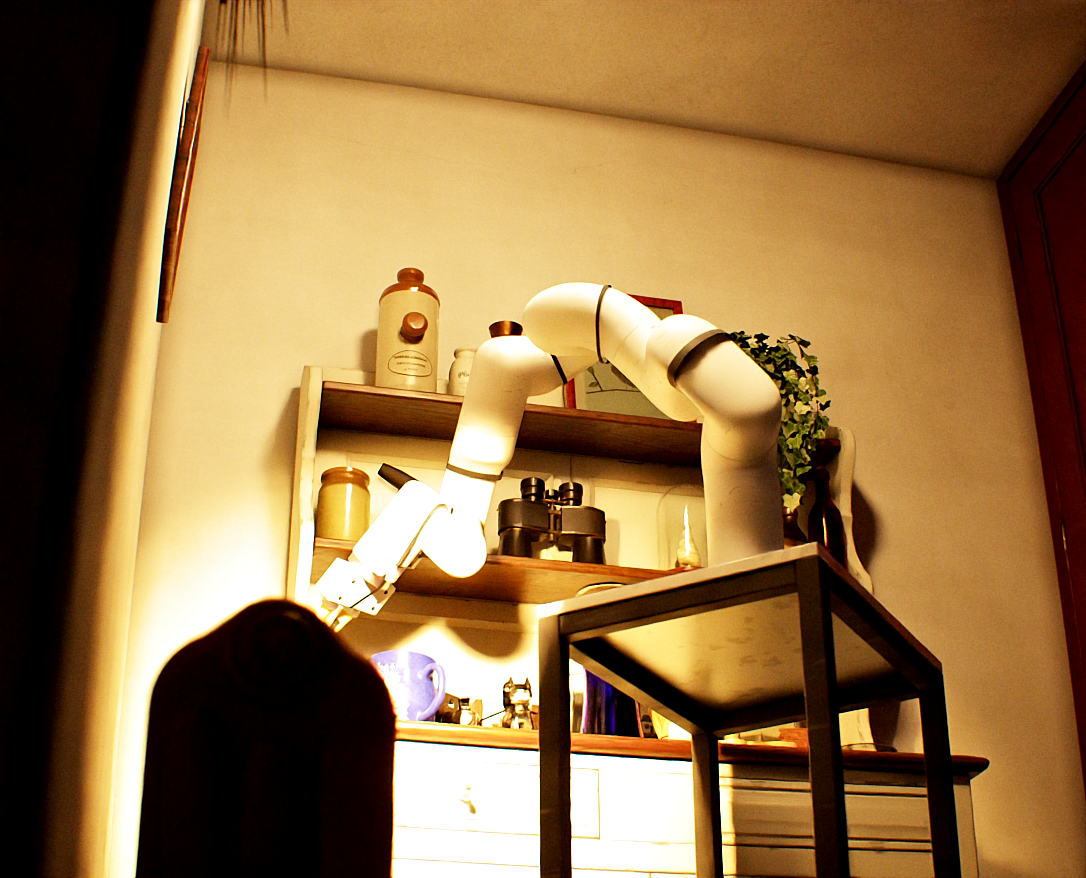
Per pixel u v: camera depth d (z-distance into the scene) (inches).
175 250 86.29
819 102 133.18
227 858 37.15
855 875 92.61
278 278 120.41
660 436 115.84
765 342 128.39
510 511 110.14
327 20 124.02
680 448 117.38
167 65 28.93
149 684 104.88
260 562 110.48
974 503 126.60
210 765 37.72
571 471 117.48
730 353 84.54
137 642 105.91
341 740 38.81
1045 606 124.08
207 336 116.92
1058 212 131.58
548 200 129.34
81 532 22.81
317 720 39.15
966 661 120.29
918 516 124.81
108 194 25.19
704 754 89.53
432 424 113.97
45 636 21.92
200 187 122.23
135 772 102.13
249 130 125.54
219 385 115.47
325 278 121.37
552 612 78.28
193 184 122.20
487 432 93.59
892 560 122.54
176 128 81.37
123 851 99.73
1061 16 123.81
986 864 113.46
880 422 127.75
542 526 110.34
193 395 114.64
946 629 121.07
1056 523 126.47
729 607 77.71
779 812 93.05
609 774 91.86
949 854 80.76
